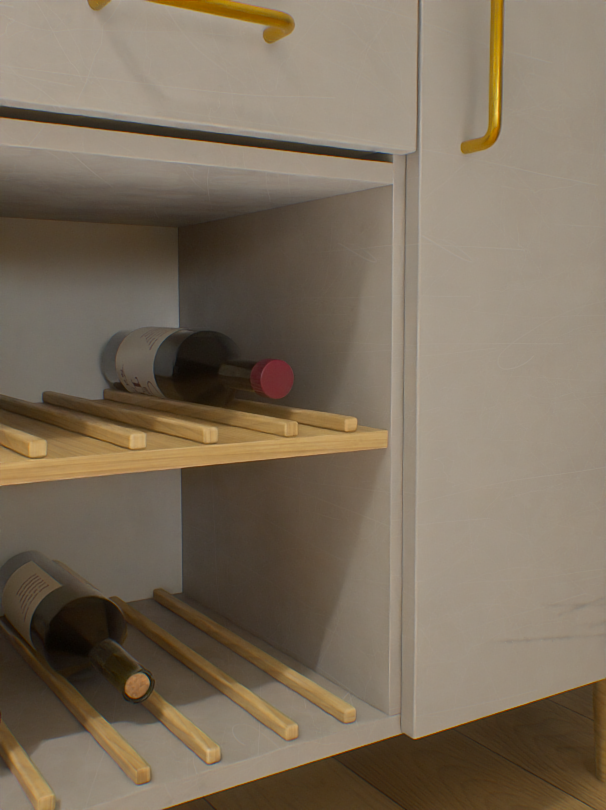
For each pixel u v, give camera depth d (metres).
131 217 0.918
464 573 0.736
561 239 0.768
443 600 0.726
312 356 0.799
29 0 0.519
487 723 1.094
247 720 0.722
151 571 1.036
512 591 0.768
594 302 0.796
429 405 0.703
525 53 0.730
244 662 0.844
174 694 0.772
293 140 0.634
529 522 0.773
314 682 0.797
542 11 0.736
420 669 0.718
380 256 0.710
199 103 0.580
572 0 0.754
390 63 0.659
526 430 0.763
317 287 0.787
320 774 0.972
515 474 0.759
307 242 0.797
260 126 0.605
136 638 0.907
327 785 0.949
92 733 0.693
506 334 0.742
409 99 0.670
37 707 0.748
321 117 0.630
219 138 0.647
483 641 0.754
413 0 0.666
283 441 0.661
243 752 0.669
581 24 0.761
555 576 0.795
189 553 1.036
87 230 0.966
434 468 0.711
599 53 0.776
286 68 0.613
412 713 0.720
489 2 0.705
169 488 1.040
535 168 0.745
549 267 0.763
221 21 0.584
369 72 0.649
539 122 0.744
